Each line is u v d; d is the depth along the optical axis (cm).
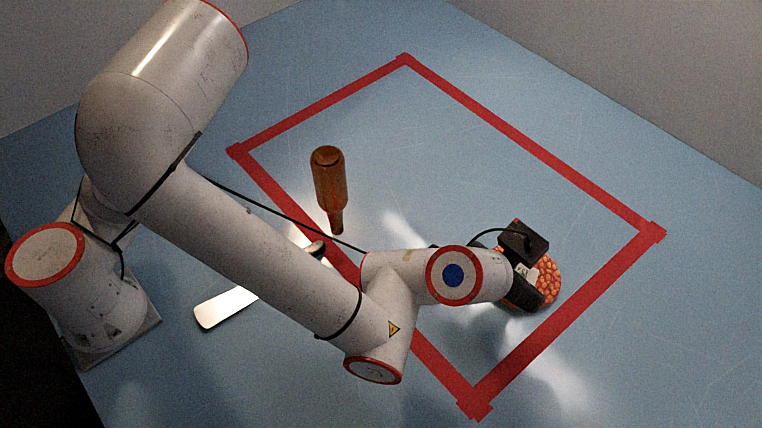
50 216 109.6
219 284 99.3
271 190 113.0
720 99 108.0
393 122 125.2
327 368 89.3
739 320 93.4
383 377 67.1
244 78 135.9
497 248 99.5
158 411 85.2
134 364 90.0
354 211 109.4
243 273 55.7
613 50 121.5
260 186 113.8
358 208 109.8
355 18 151.5
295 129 124.2
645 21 111.6
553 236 104.9
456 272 65.9
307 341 92.2
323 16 152.3
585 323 93.5
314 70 137.4
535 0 131.0
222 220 53.3
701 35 104.0
